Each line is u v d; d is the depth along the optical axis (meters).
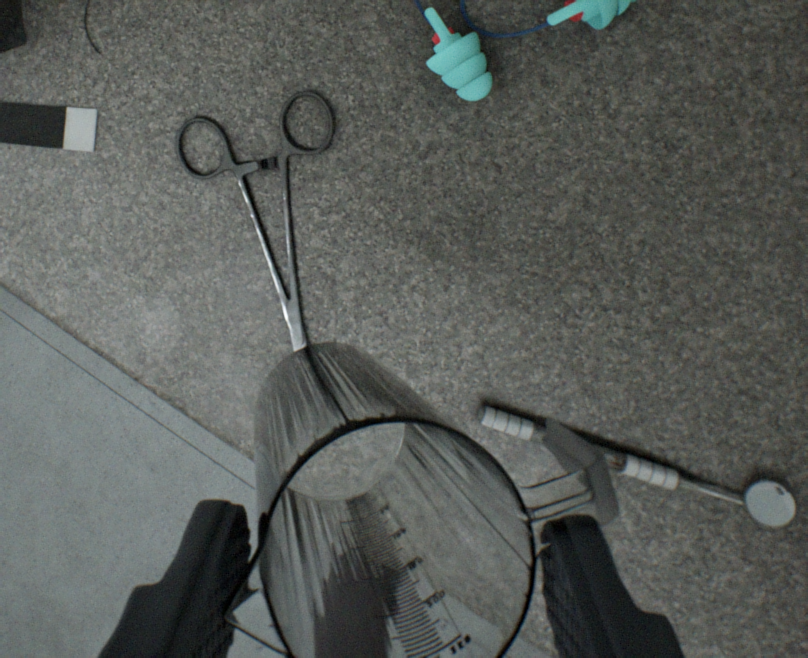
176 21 0.413
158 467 1.325
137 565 1.320
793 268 0.341
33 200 0.424
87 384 1.363
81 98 0.422
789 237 0.342
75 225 0.418
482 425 0.366
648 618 0.114
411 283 0.378
